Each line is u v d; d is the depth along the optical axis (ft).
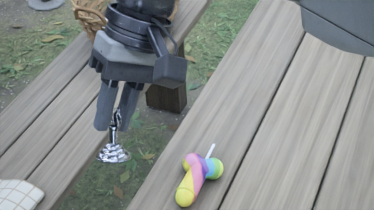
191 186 2.905
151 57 1.995
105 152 2.085
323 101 3.519
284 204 2.938
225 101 3.542
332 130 3.330
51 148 4.700
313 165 3.132
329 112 3.444
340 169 3.106
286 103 3.514
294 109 3.472
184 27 5.943
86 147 4.686
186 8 6.211
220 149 3.238
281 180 3.058
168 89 6.937
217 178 3.078
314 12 1.242
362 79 3.666
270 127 3.361
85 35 5.874
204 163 3.017
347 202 2.940
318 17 1.238
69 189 4.448
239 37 4.045
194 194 2.896
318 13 1.233
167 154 3.219
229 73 3.747
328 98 3.539
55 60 5.570
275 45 3.963
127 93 2.074
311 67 3.771
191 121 3.415
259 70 3.762
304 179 3.059
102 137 4.770
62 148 4.684
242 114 3.450
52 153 4.645
